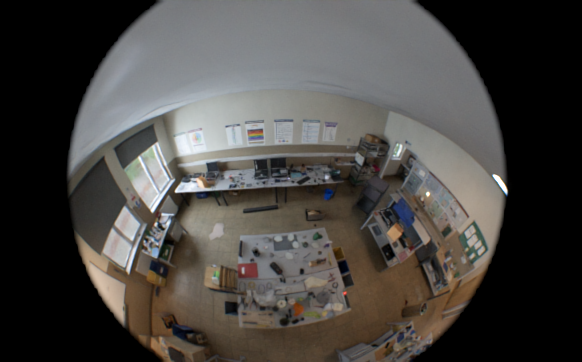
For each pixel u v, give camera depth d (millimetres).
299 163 3937
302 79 948
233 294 1612
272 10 72
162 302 817
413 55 75
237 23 97
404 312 711
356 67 338
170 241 1968
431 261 1263
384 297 1300
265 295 1242
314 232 2137
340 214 3325
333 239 2715
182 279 1538
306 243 1930
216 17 59
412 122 2184
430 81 118
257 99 2607
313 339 894
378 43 112
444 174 1372
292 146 3545
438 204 1521
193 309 1070
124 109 193
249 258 1706
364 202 3411
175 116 2313
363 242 2555
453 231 873
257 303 1131
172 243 1998
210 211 3256
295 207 3550
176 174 3159
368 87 690
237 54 273
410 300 911
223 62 322
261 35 167
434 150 1627
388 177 4879
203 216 3080
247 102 2612
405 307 821
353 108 2955
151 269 1162
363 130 3421
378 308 1138
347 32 117
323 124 3221
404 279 1448
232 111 2680
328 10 60
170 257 1851
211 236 2617
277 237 2040
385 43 98
